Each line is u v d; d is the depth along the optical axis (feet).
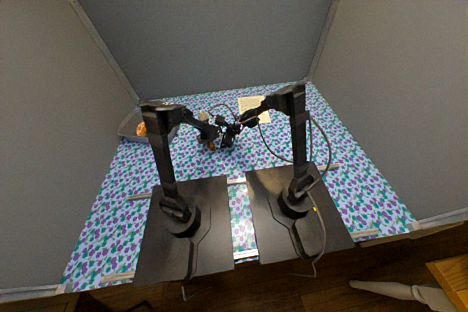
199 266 1.675
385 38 2.006
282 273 3.884
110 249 1.894
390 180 2.164
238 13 2.679
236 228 1.960
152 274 1.655
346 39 2.617
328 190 2.188
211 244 1.791
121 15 2.492
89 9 2.390
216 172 2.451
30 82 1.683
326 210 1.946
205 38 2.894
